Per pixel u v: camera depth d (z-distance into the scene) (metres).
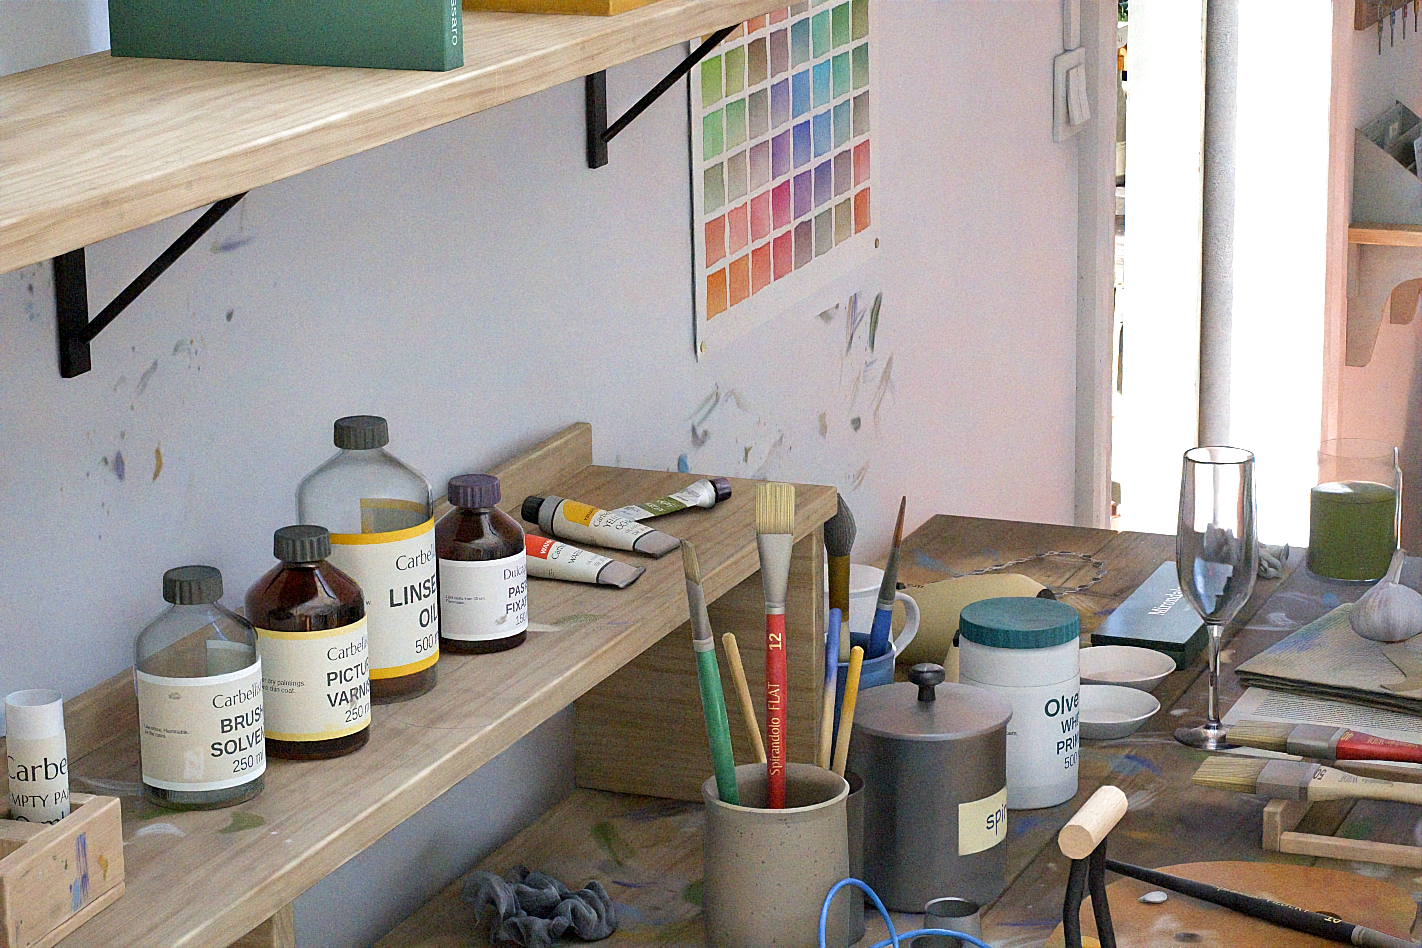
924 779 2.338
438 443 2.418
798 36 2.965
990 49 3.450
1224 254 4.850
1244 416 4.892
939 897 2.358
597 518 2.351
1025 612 2.560
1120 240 5.162
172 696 1.861
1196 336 4.867
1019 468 3.649
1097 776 2.618
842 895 2.211
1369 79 5.036
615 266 2.667
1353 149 4.977
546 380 2.571
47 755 1.716
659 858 2.472
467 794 2.505
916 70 3.257
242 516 2.180
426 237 2.377
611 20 2.078
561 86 2.554
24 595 1.964
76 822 1.718
